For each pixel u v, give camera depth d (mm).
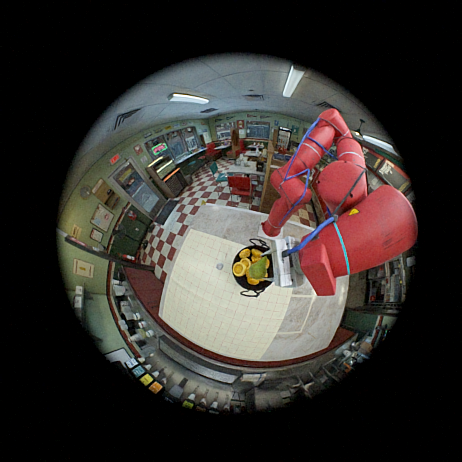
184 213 1895
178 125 922
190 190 2353
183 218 1823
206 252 587
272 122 1456
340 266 51
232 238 622
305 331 227
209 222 701
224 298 442
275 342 238
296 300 382
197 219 729
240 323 355
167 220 1871
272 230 537
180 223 1764
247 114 1326
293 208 293
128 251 1079
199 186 2388
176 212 1956
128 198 925
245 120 1667
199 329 323
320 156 132
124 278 387
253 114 1279
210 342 266
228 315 387
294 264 134
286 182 261
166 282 486
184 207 1999
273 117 1186
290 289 426
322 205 1282
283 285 110
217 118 1608
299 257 128
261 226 635
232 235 632
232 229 654
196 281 497
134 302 279
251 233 628
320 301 324
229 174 1661
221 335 307
